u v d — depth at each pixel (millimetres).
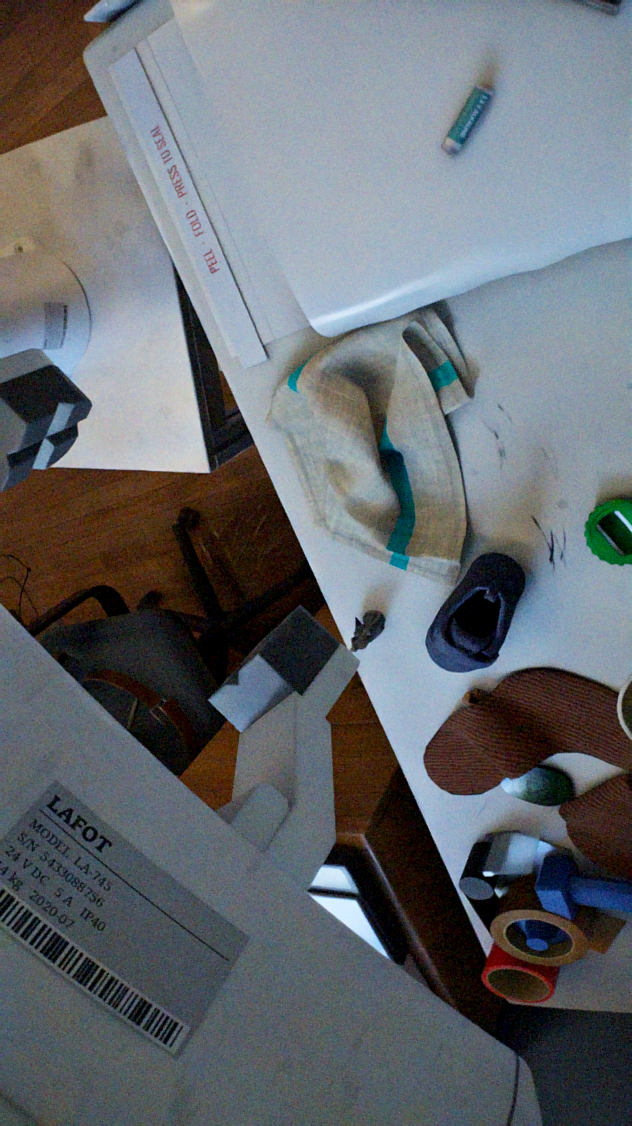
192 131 458
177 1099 54
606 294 403
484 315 445
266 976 67
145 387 721
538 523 504
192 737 1285
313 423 538
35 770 66
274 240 423
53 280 670
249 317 518
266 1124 57
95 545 1869
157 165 482
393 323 461
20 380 106
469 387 473
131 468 788
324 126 370
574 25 286
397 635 614
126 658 1283
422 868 890
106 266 665
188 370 687
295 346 518
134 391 730
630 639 515
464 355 466
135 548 1802
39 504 1893
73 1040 53
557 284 414
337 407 489
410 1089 67
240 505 1577
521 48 304
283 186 401
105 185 617
